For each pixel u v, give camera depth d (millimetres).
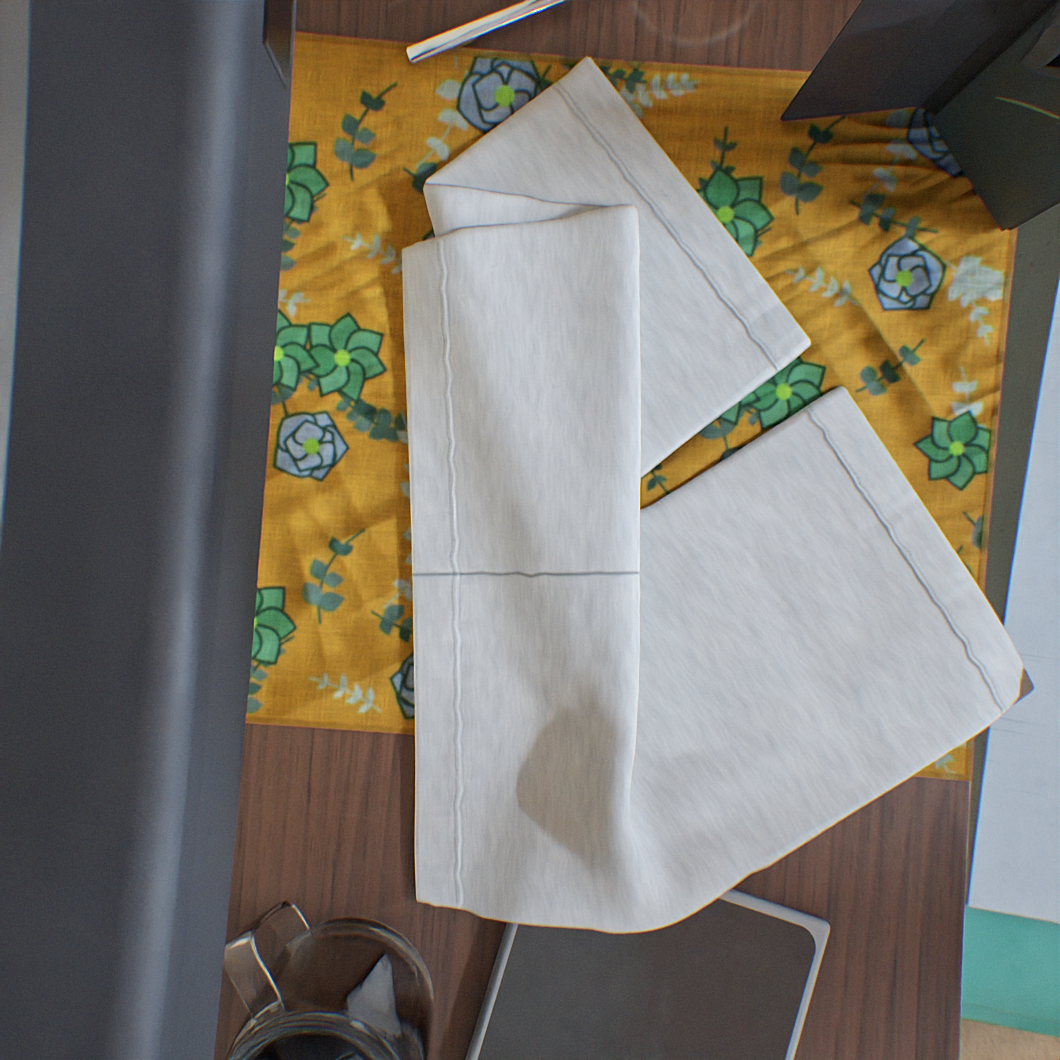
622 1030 552
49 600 224
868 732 556
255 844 561
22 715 224
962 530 560
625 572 540
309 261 560
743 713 556
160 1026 230
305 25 561
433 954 561
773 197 560
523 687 555
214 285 228
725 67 560
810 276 560
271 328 268
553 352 547
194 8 225
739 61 561
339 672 560
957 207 560
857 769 556
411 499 556
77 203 224
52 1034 224
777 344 556
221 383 231
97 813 224
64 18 224
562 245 547
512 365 543
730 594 556
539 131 556
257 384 258
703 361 556
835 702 555
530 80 560
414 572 556
